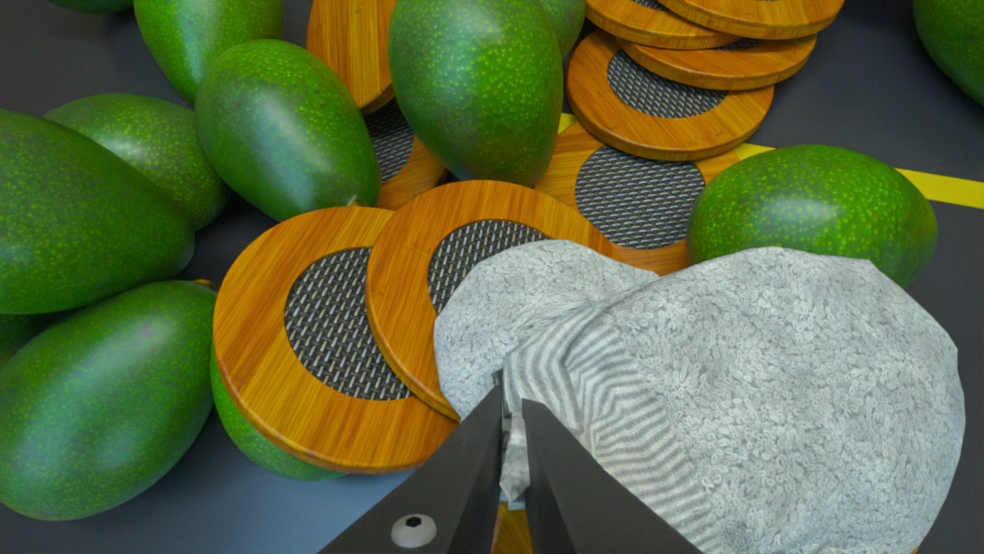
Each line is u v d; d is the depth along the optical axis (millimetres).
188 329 191
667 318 113
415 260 182
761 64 250
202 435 230
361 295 184
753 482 105
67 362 177
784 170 177
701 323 113
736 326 114
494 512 105
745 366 111
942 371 125
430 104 195
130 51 327
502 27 182
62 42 335
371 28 251
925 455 117
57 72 325
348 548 68
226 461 225
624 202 247
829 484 109
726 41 257
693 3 247
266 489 219
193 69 254
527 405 111
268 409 150
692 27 254
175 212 208
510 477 103
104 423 176
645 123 250
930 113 261
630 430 110
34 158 162
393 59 199
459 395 140
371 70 248
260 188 213
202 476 224
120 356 180
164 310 189
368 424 158
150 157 223
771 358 113
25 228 158
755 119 247
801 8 250
